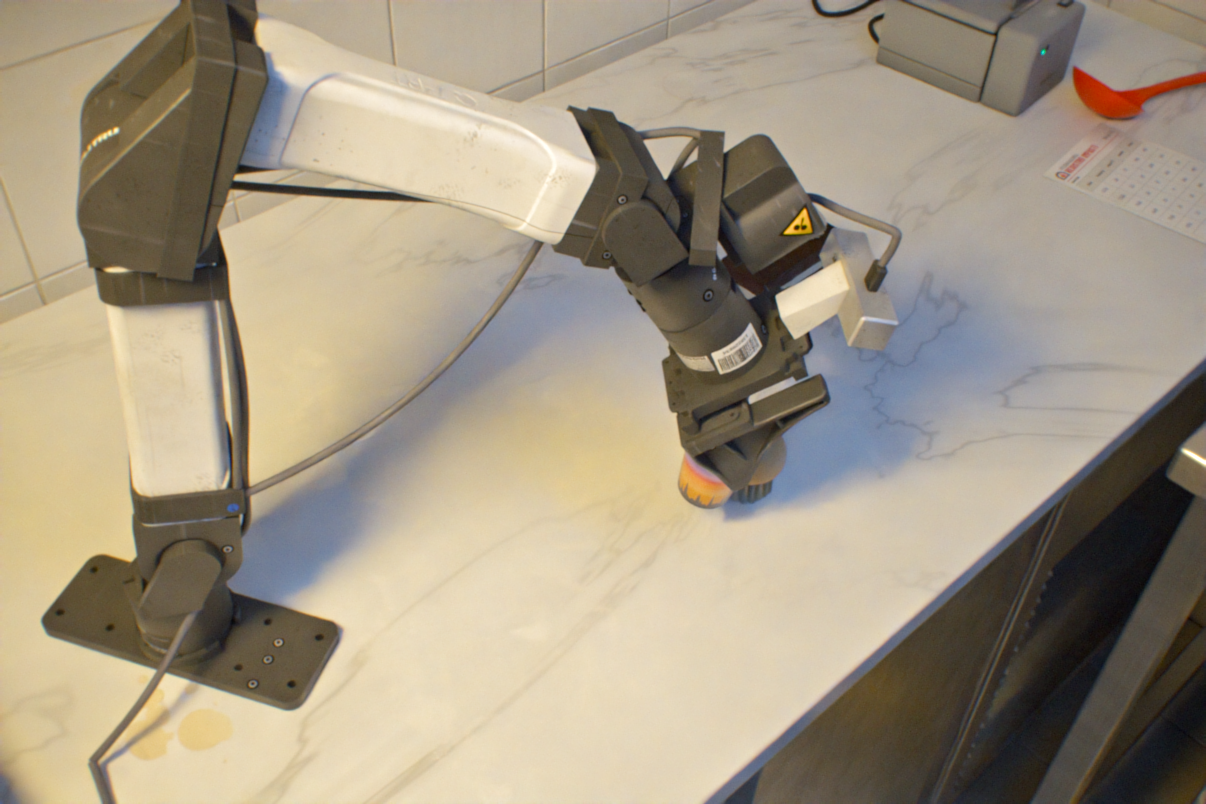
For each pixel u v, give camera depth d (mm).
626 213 677
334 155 620
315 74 590
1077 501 1174
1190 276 1218
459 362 1089
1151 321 1165
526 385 1071
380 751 814
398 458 1004
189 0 584
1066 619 1460
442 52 1319
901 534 965
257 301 1139
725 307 765
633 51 1530
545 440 1024
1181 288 1203
